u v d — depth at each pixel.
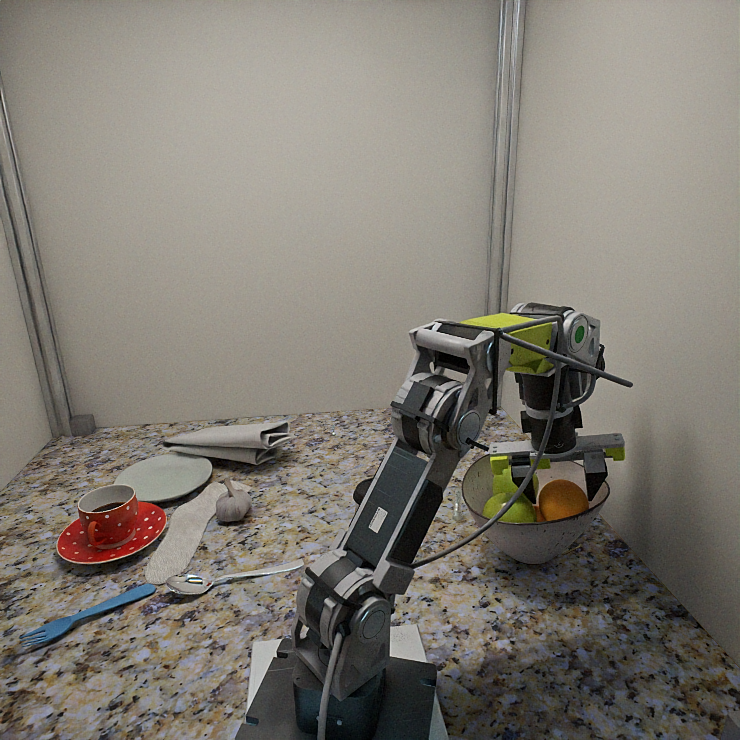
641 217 0.722
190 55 1.027
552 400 0.606
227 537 0.842
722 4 0.566
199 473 1.017
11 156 1.019
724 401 0.596
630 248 0.750
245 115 1.071
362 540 0.518
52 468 1.065
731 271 0.575
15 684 0.599
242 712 0.561
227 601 0.712
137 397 1.230
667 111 0.659
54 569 0.780
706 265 0.611
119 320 1.170
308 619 0.495
